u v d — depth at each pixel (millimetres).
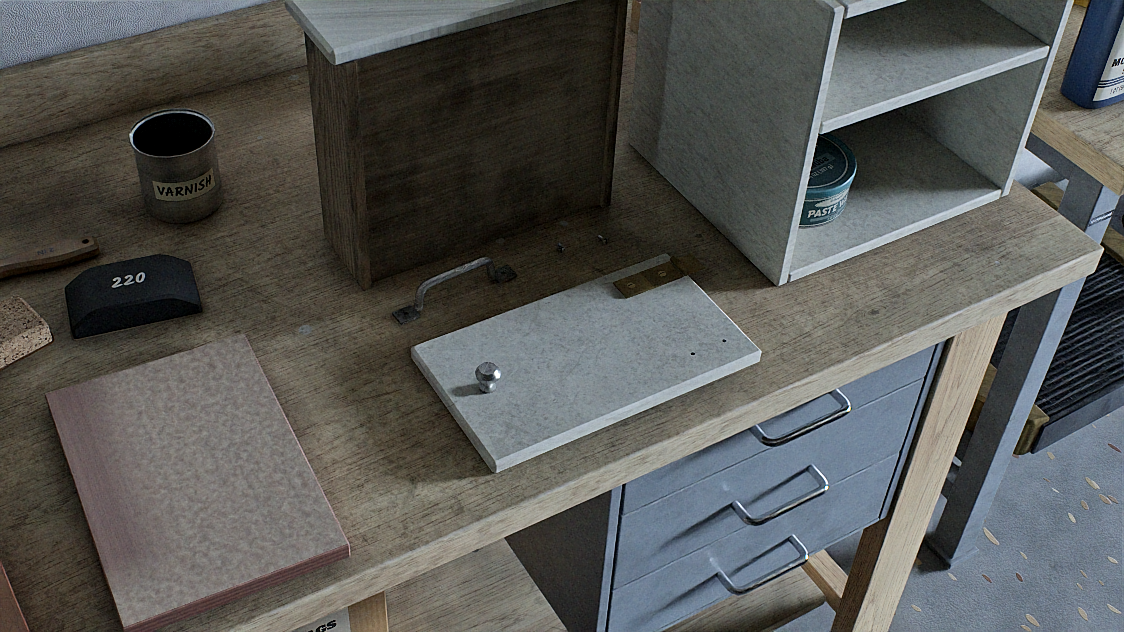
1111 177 1596
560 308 1329
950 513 2178
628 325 1316
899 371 1517
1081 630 2140
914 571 2213
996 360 2240
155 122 1420
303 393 1251
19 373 1253
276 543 1102
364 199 1282
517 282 1378
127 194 1455
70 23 1487
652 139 1511
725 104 1359
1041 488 2357
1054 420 2142
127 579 1069
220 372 1241
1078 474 2384
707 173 1433
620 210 1473
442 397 1243
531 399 1237
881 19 1403
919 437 1646
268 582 1086
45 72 1477
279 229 1423
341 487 1171
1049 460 2406
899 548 1835
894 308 1375
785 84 1260
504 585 1953
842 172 1433
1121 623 2153
